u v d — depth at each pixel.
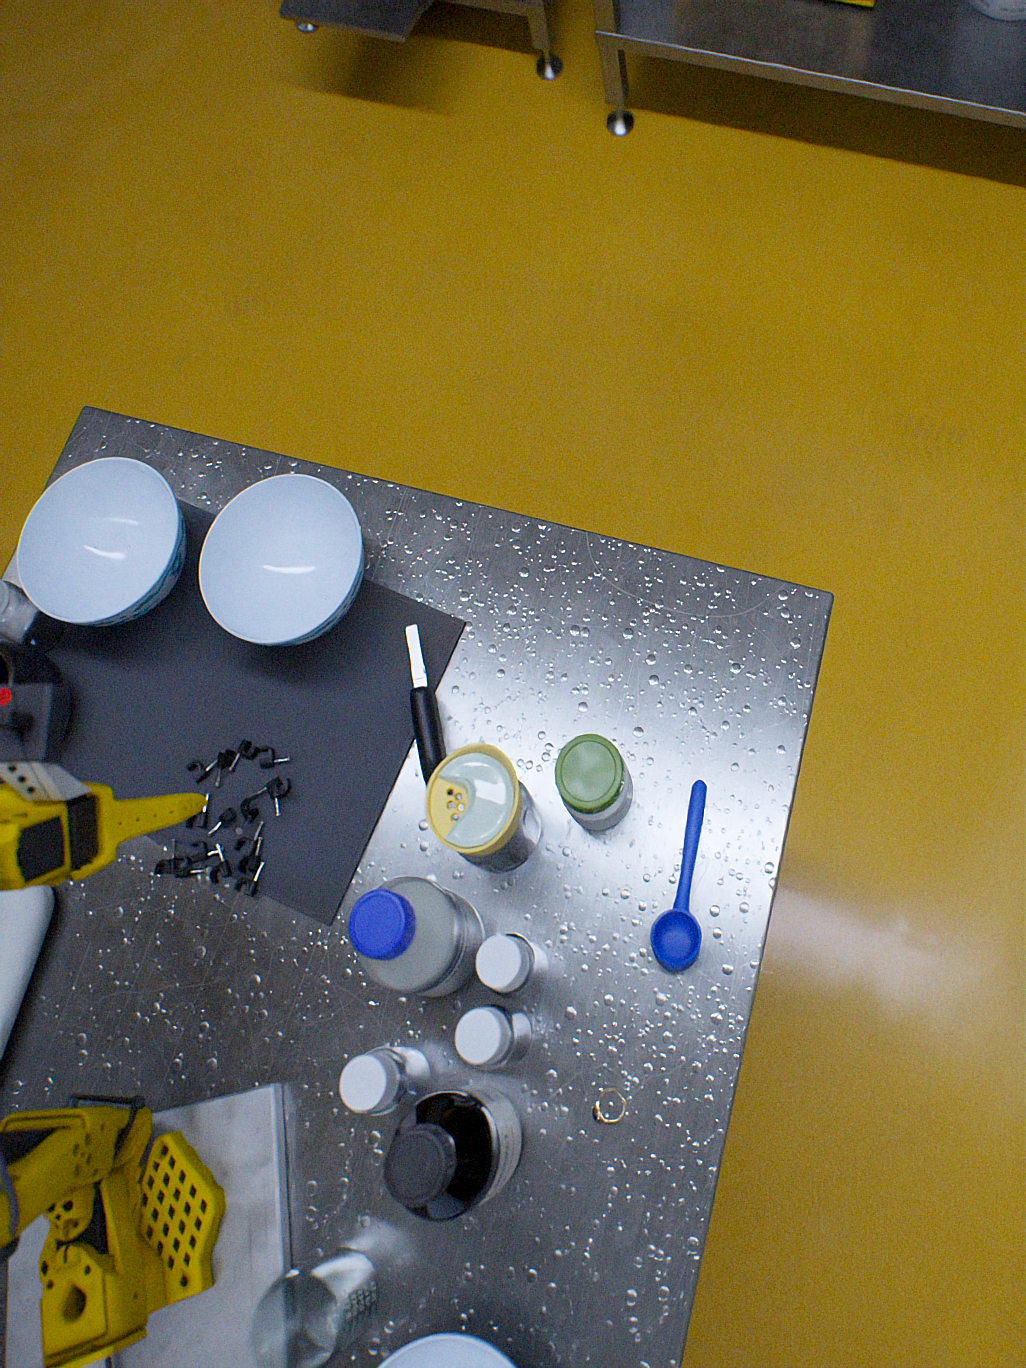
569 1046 0.660
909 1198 1.410
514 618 0.758
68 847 0.523
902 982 1.503
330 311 1.919
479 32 2.142
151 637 0.756
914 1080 1.459
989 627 1.680
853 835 1.575
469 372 1.866
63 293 1.949
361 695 0.737
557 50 2.119
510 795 0.619
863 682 1.655
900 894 1.545
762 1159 1.431
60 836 0.517
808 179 1.991
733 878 0.693
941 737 1.622
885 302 1.893
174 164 2.046
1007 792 1.591
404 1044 0.663
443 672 0.744
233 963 0.682
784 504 1.762
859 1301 1.371
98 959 0.685
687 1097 0.649
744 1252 1.394
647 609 0.758
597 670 0.743
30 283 1.959
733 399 1.833
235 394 1.864
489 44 2.130
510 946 0.602
